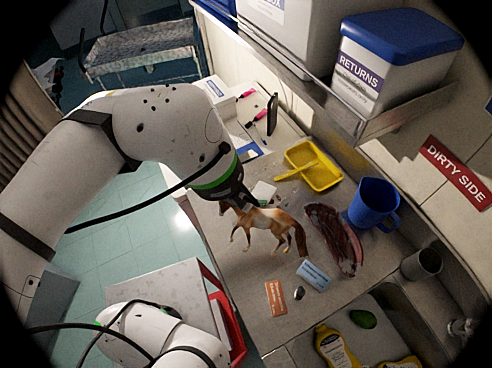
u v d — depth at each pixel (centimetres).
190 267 74.7
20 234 19.9
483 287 48.5
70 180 25.0
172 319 48.4
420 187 58.1
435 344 54.4
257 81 121.3
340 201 77.1
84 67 153.8
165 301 69.5
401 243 68.2
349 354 65.6
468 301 52.8
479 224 45.6
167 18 376.1
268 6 42.3
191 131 25.9
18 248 19.7
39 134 148.0
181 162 29.1
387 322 73.5
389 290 66.9
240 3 51.5
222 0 59.0
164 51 159.2
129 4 330.0
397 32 29.0
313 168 84.5
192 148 27.5
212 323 65.7
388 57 28.0
